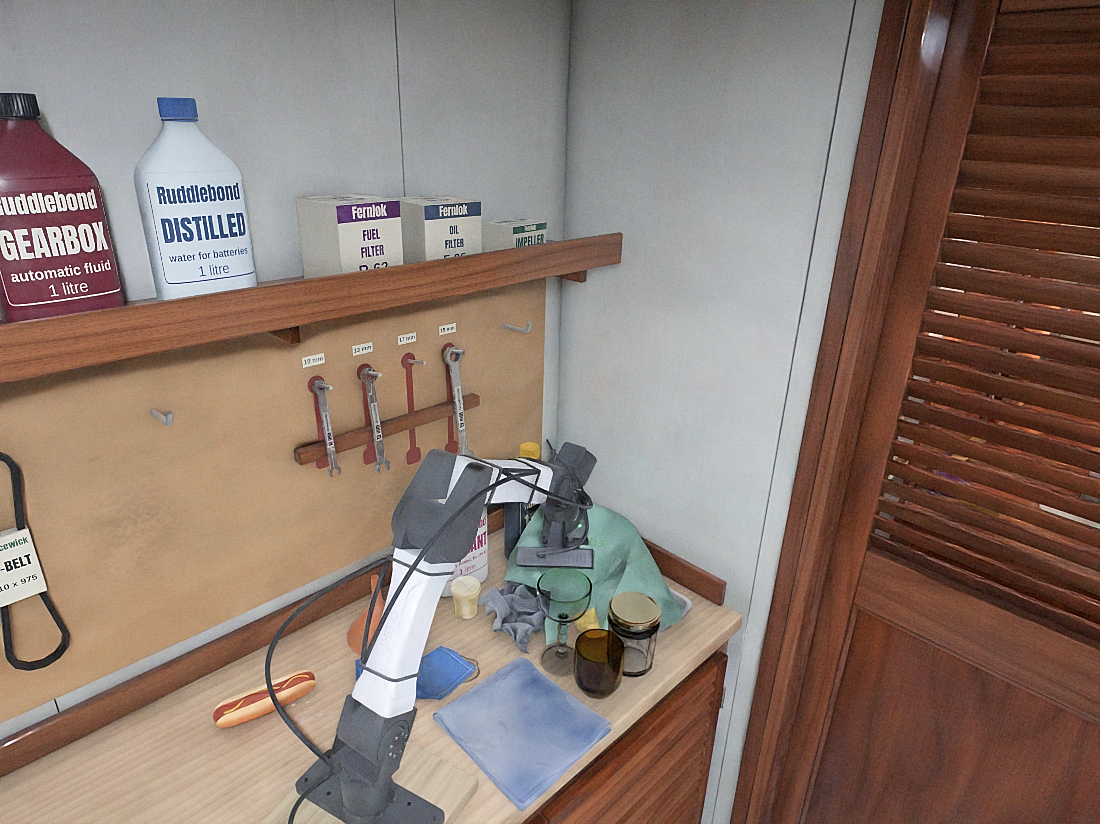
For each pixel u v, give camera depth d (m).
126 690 1.026
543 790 0.938
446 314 1.245
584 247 1.192
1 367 0.663
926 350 1.066
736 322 1.183
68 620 0.943
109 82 0.811
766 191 1.085
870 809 1.349
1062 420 0.949
